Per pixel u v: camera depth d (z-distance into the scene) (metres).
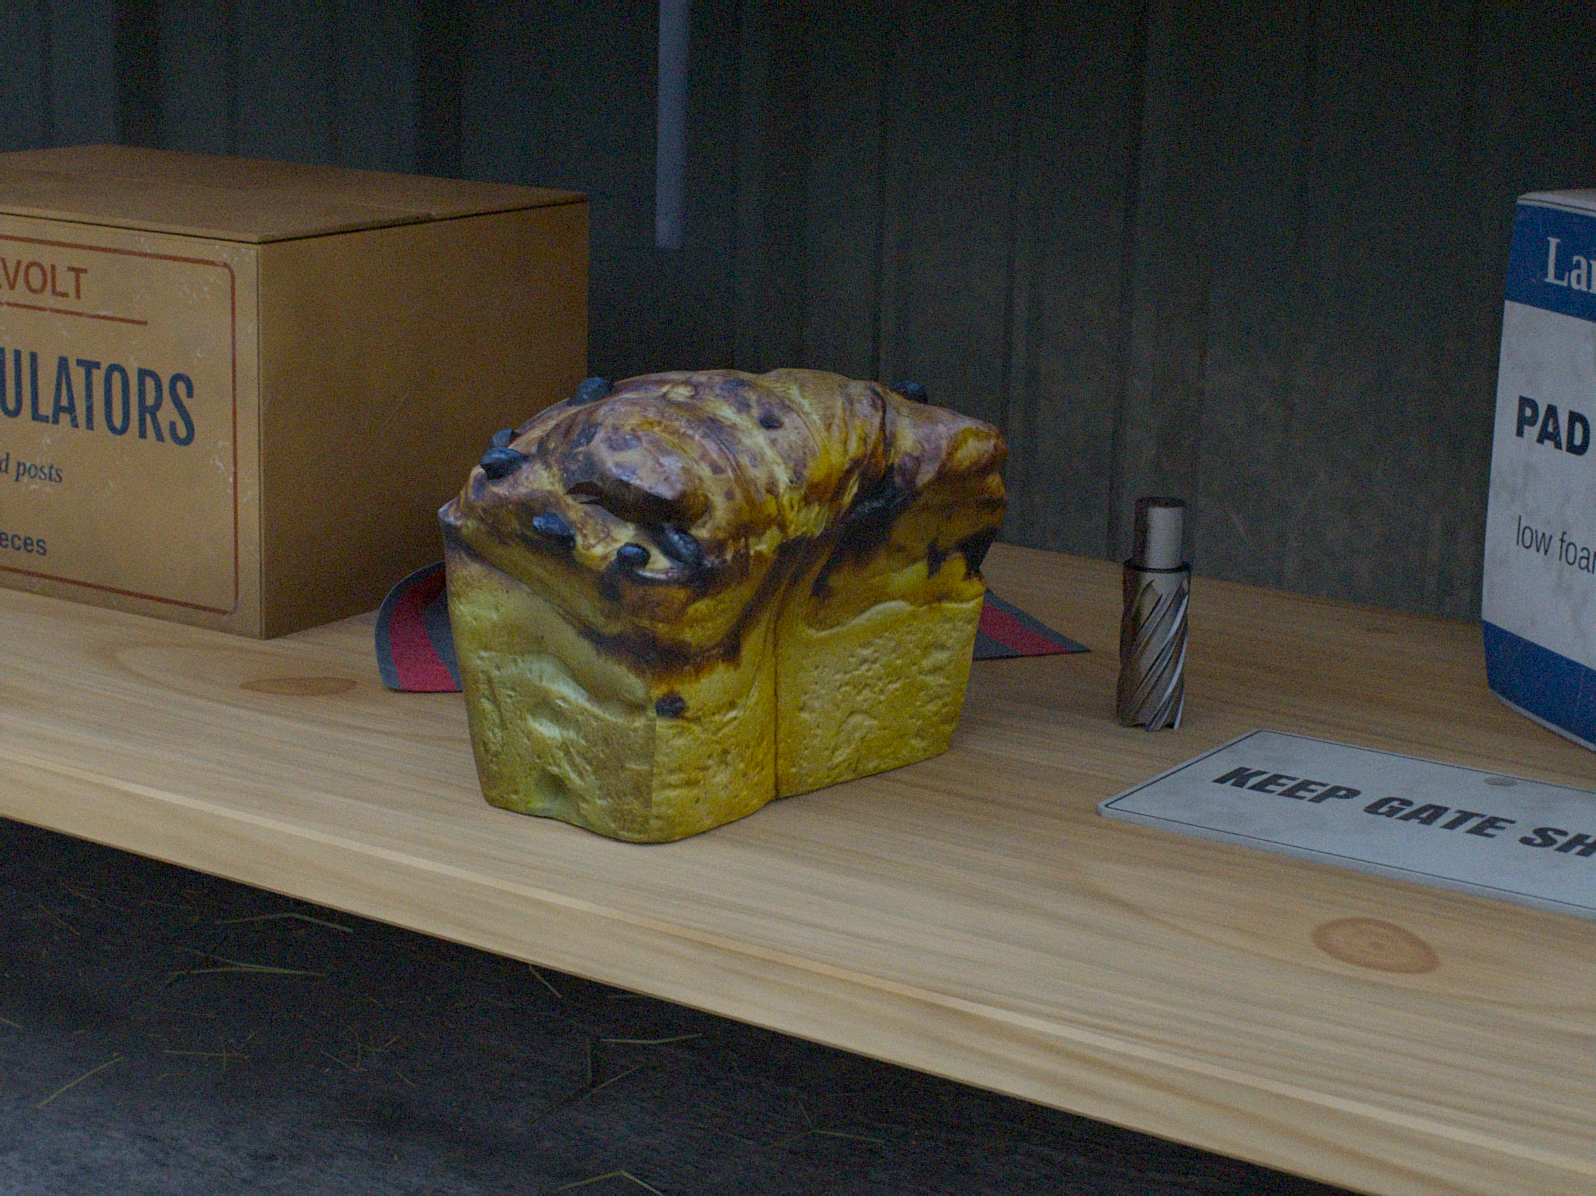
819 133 1.609
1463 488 1.443
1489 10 1.396
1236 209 1.485
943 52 1.560
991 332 1.572
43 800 1.125
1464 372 1.432
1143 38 1.479
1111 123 1.514
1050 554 1.497
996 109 1.548
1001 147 1.551
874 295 1.607
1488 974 0.951
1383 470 1.466
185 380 1.293
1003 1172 1.359
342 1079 1.438
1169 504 1.188
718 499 1.023
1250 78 1.470
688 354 1.680
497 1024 1.510
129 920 1.637
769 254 1.622
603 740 1.044
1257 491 1.504
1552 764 1.174
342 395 1.314
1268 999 0.925
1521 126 1.400
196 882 1.699
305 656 1.275
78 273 1.315
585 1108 1.414
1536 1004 0.927
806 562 1.069
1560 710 1.206
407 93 1.733
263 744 1.151
